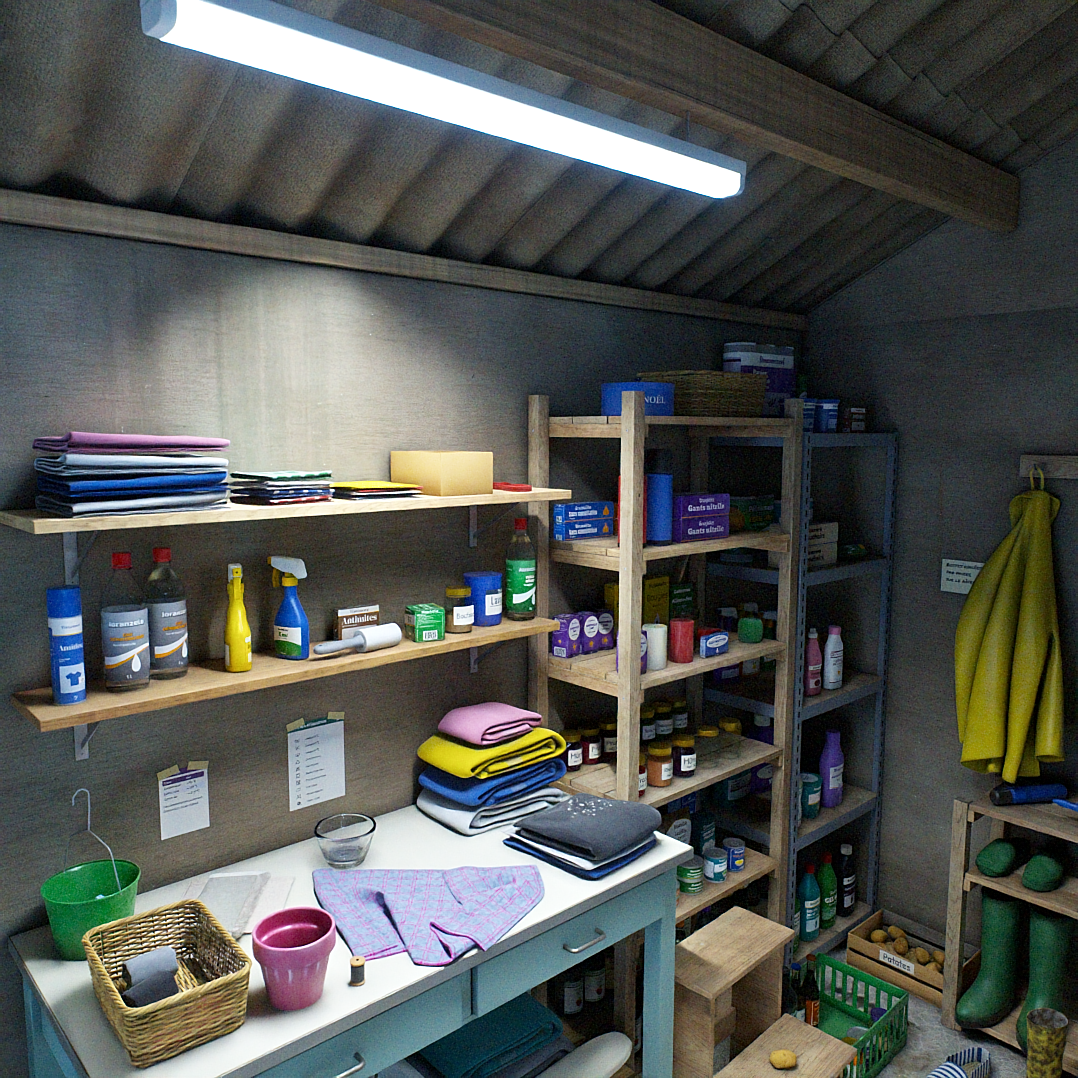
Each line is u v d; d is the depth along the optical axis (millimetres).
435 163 2027
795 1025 2467
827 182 2547
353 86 1306
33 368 1707
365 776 2283
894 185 2342
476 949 1719
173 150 1749
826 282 3294
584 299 2625
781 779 2861
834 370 3345
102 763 1852
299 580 2114
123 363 1813
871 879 3373
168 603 1800
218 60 1587
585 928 1948
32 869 1781
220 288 1931
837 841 3481
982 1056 2662
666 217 2501
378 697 2289
